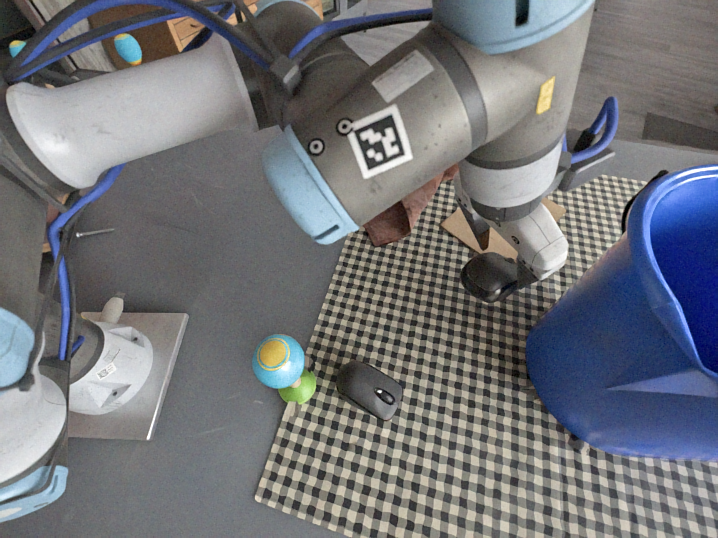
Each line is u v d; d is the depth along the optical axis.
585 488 0.376
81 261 0.591
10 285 0.136
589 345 0.320
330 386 0.452
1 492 0.232
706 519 0.353
